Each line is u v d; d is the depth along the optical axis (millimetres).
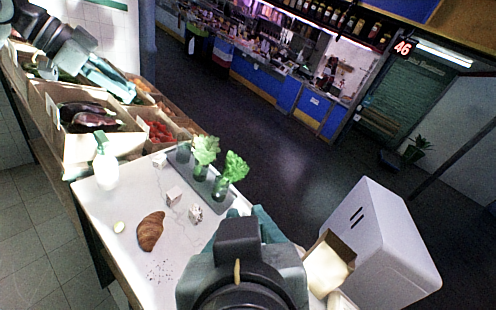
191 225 707
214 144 763
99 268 1041
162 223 645
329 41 4686
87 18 1424
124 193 703
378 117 6122
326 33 4629
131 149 853
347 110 4073
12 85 855
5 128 1359
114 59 1706
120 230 590
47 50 319
